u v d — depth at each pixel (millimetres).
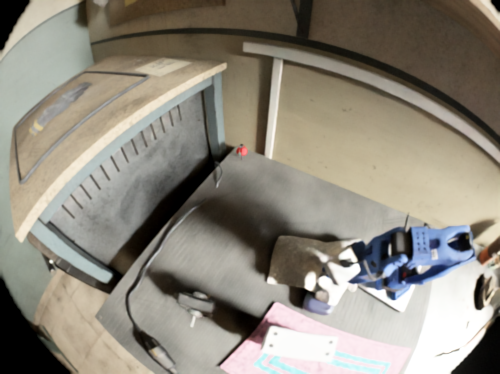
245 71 484
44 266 671
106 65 551
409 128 368
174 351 242
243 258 408
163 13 450
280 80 458
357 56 337
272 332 209
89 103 337
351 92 394
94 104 331
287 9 335
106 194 352
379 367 199
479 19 67
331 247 376
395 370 177
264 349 190
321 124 483
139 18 492
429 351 180
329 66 366
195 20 435
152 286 336
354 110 417
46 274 674
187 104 504
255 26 391
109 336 669
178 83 379
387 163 451
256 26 390
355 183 542
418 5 196
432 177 396
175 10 431
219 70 466
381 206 512
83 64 742
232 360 243
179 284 351
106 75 462
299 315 317
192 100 516
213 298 339
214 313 289
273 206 506
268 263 402
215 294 346
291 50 380
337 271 209
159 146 469
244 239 439
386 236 239
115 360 539
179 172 583
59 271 819
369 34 295
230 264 396
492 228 313
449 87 258
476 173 303
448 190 383
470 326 158
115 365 504
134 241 475
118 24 545
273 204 510
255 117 567
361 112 411
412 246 199
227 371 223
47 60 490
